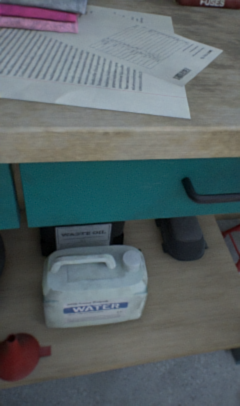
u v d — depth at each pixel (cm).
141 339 86.1
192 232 106.4
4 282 92.6
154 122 31.1
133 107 32.3
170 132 31.0
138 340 85.9
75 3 42.7
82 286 76.3
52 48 40.0
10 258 98.4
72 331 85.3
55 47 40.3
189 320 91.6
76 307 78.9
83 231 95.4
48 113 29.8
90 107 31.3
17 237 104.1
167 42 46.4
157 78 37.7
